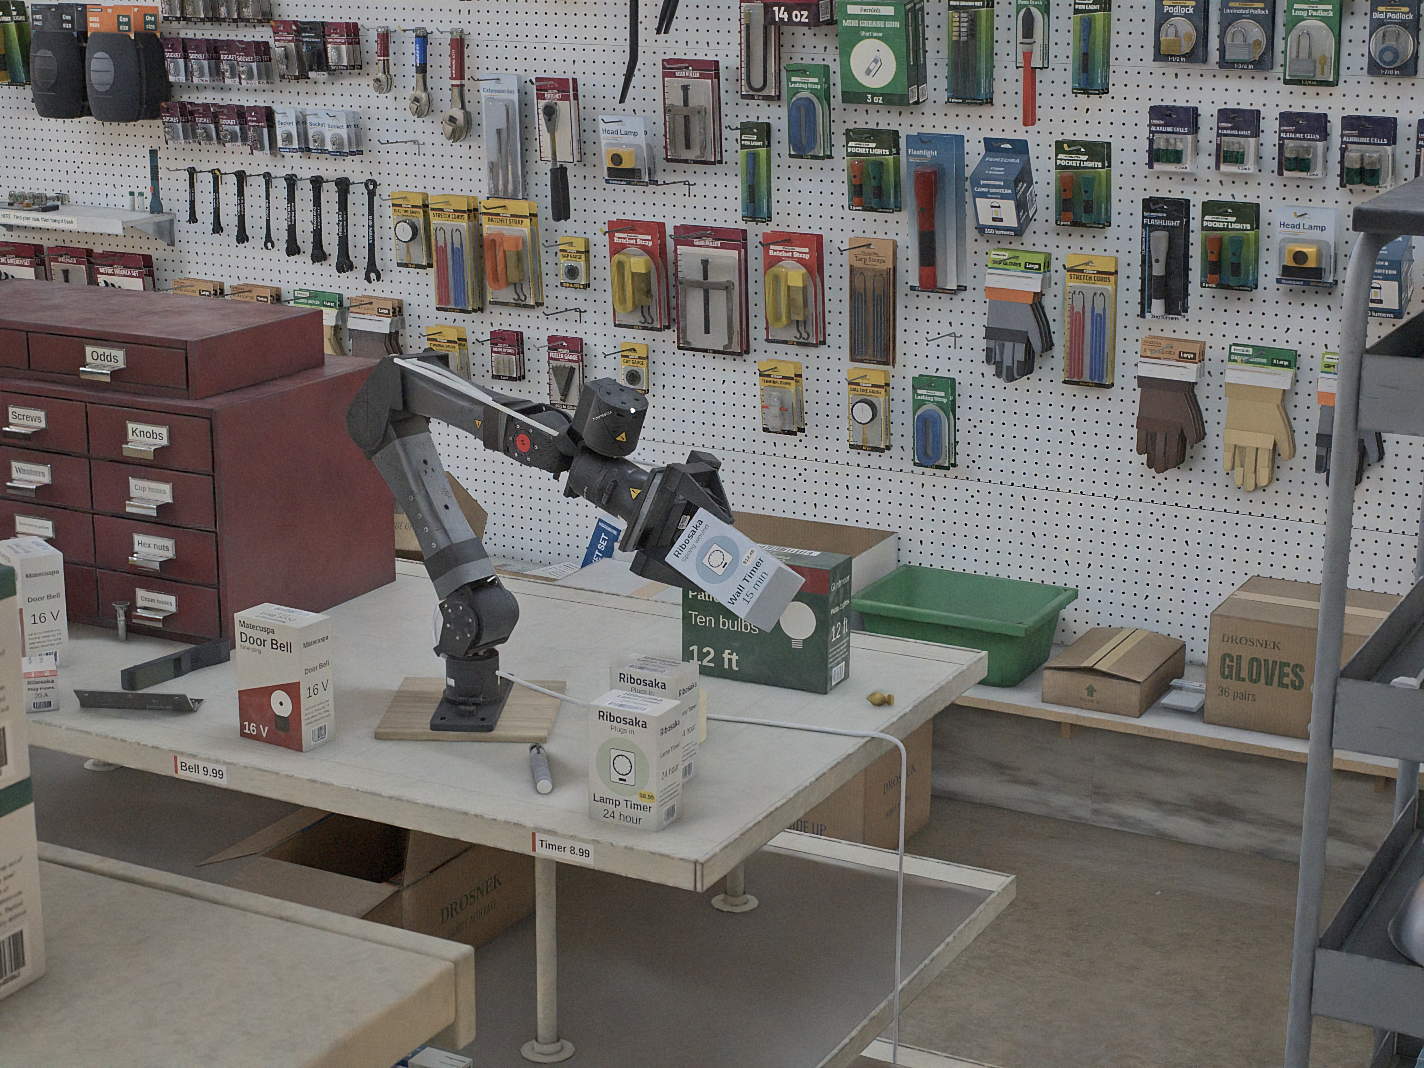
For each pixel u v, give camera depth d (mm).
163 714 2855
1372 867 2660
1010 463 5030
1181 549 4896
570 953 3035
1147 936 4284
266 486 3118
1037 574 5059
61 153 6053
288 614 2741
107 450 3111
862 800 4498
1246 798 4632
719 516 2556
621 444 2617
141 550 3120
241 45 5597
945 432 5022
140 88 5717
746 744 2769
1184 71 4672
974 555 5117
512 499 5644
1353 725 2363
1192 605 4912
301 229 5755
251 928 816
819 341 5160
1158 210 4674
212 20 5685
